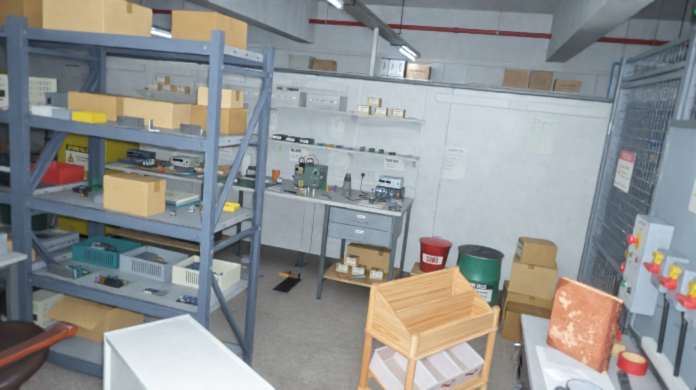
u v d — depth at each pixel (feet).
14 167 8.829
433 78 22.980
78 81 28.606
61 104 10.066
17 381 6.023
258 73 8.768
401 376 9.615
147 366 5.693
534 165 14.312
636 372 6.001
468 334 9.493
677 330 5.616
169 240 16.217
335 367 10.782
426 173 15.229
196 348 6.191
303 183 15.371
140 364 5.718
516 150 14.388
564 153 14.037
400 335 8.705
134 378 5.567
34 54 29.192
